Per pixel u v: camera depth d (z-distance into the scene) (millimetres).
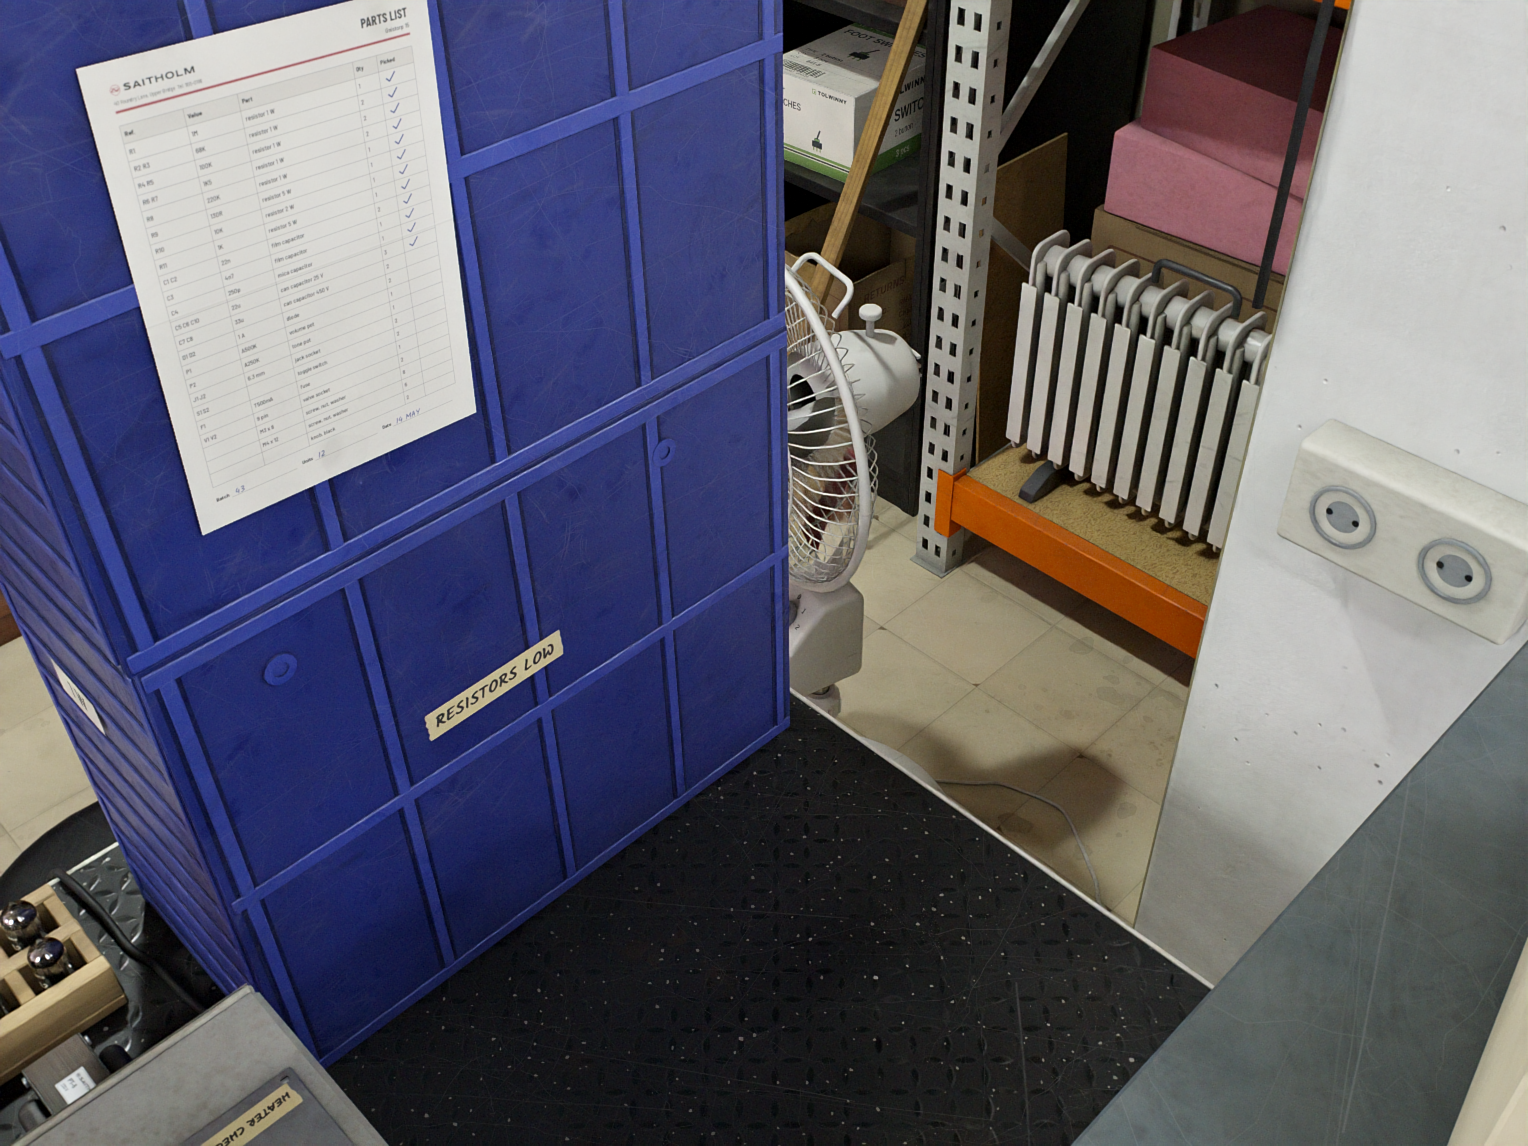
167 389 621
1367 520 982
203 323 619
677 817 1063
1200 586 2224
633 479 867
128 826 902
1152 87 2151
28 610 795
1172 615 2208
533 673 882
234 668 720
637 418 842
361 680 784
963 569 2566
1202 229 2173
